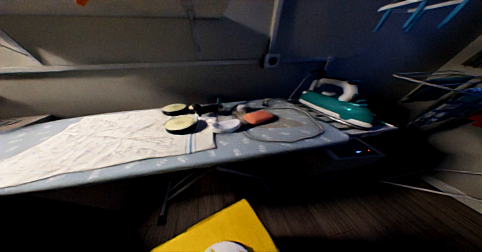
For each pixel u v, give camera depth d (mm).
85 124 401
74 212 767
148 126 378
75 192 597
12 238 716
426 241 667
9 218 716
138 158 262
